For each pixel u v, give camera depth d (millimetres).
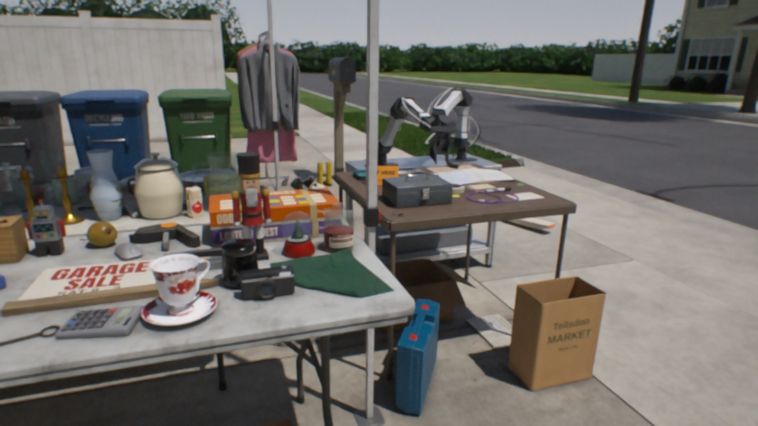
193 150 4302
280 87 4170
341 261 1383
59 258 1393
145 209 1713
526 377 2025
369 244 1621
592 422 1835
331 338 2370
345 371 2121
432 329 1963
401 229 1842
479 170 2636
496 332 2411
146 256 1411
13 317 1077
